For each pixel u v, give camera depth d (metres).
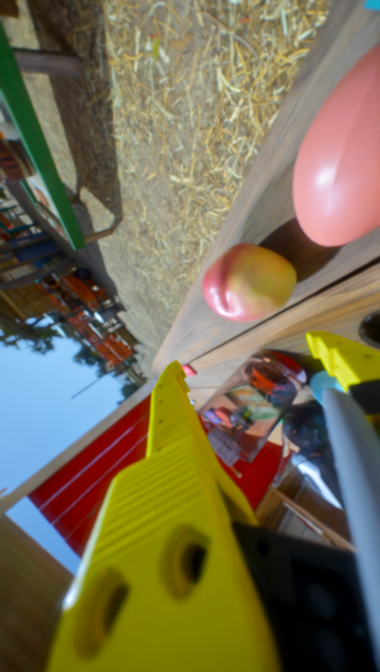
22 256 4.494
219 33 0.648
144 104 0.982
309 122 0.107
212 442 1.518
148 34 0.782
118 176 1.492
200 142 0.917
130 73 0.930
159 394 0.069
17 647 0.812
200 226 1.258
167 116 0.943
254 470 1.600
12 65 0.939
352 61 0.087
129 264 2.501
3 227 4.487
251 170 0.142
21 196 4.132
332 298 0.163
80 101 1.261
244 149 0.815
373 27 0.079
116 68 0.960
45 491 1.212
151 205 1.453
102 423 1.388
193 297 0.323
